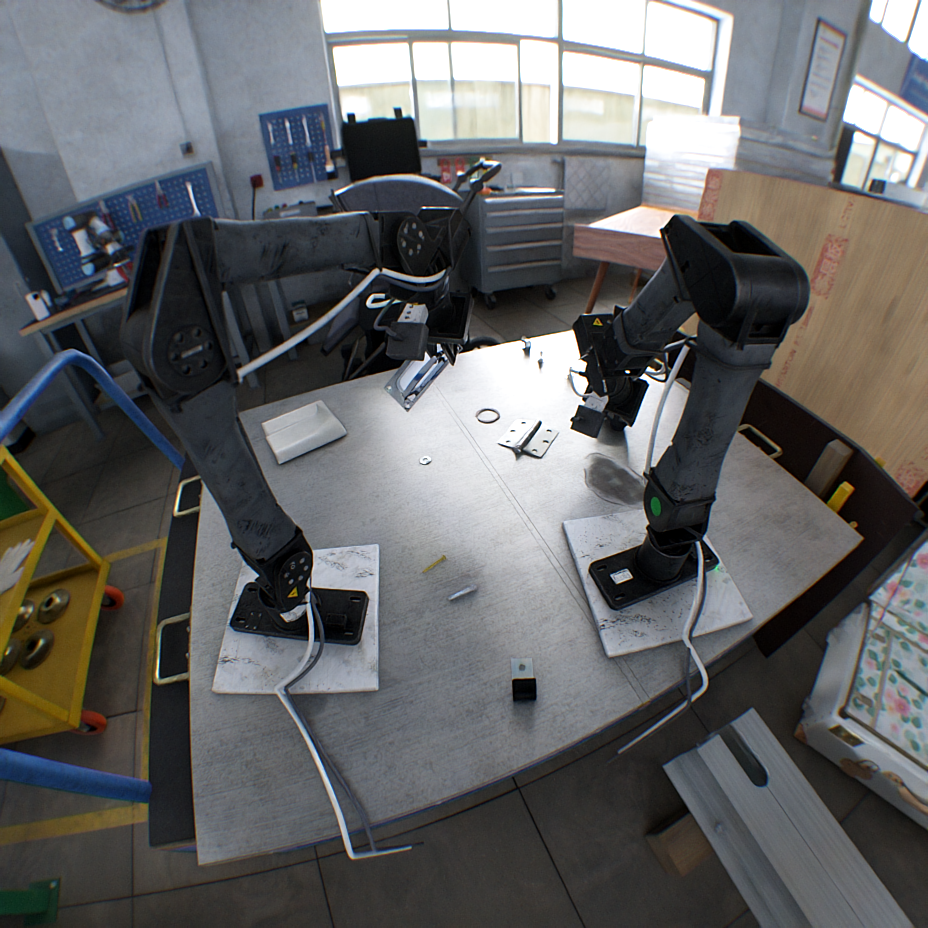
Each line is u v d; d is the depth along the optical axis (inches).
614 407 26.65
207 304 9.60
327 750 15.46
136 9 43.88
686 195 95.11
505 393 35.27
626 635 18.18
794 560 20.37
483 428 31.72
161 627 20.31
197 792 13.70
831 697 28.68
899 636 30.42
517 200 94.03
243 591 20.88
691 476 15.67
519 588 21.23
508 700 16.88
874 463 23.12
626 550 21.42
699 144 83.49
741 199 33.81
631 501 25.13
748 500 24.25
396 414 33.93
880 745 23.40
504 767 14.70
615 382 22.82
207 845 12.09
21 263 63.26
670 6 84.93
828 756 28.01
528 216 99.06
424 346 18.79
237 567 23.14
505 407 33.67
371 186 44.26
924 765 20.44
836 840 17.08
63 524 38.53
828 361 30.74
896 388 25.16
